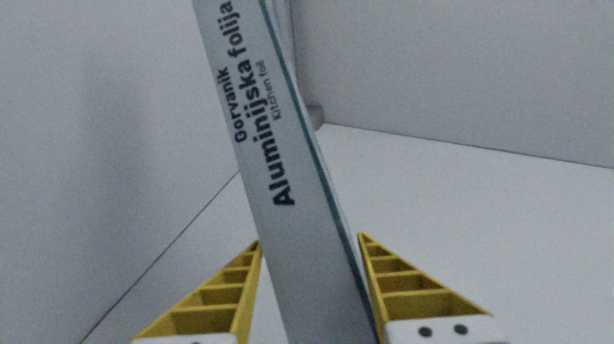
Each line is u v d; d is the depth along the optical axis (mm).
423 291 140
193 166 495
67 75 314
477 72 545
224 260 455
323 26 599
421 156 604
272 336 372
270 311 395
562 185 525
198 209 524
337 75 642
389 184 552
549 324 363
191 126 475
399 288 155
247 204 536
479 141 608
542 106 537
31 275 319
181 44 431
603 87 491
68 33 308
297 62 642
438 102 597
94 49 332
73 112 326
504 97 551
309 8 591
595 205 489
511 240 451
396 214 500
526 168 561
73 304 363
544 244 443
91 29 326
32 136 297
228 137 559
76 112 328
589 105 511
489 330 117
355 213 507
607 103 500
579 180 531
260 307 400
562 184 527
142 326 390
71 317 364
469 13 504
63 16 302
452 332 118
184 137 467
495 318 372
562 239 447
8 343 311
